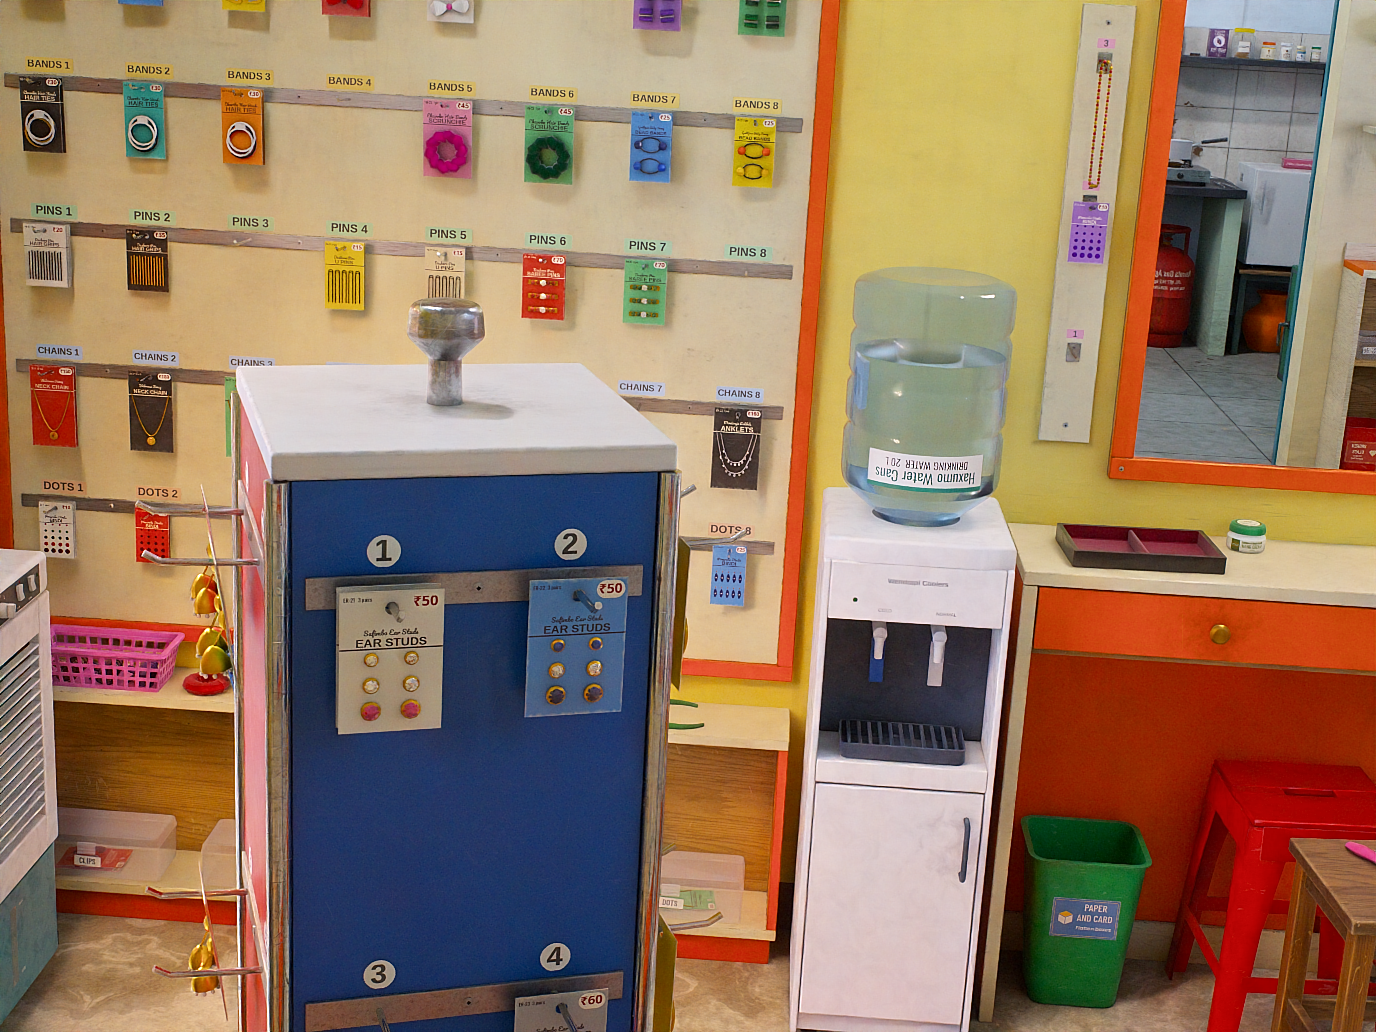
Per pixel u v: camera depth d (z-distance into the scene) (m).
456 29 3.397
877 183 3.445
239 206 3.500
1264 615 3.312
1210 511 3.573
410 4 3.390
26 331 3.582
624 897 1.307
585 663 1.225
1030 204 3.441
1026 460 3.565
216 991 3.504
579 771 1.272
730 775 3.753
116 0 3.414
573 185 3.459
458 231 3.491
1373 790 3.507
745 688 3.712
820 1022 3.452
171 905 3.735
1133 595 3.314
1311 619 3.309
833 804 3.322
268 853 1.223
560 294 3.463
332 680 1.206
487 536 1.209
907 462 3.190
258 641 1.299
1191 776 3.699
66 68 3.449
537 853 1.280
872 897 3.364
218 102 3.452
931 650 3.337
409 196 3.479
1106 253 3.442
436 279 3.483
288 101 3.442
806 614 3.666
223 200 3.498
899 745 3.371
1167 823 3.727
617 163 3.445
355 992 1.269
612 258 3.487
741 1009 3.540
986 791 3.303
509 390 1.350
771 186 3.415
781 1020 3.511
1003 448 3.561
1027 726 3.689
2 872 3.205
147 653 3.590
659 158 3.389
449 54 3.409
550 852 1.282
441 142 3.401
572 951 1.307
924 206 3.452
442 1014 1.288
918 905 3.364
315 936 1.250
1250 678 3.641
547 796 1.270
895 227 3.464
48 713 3.369
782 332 3.510
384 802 1.238
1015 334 3.504
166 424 3.582
